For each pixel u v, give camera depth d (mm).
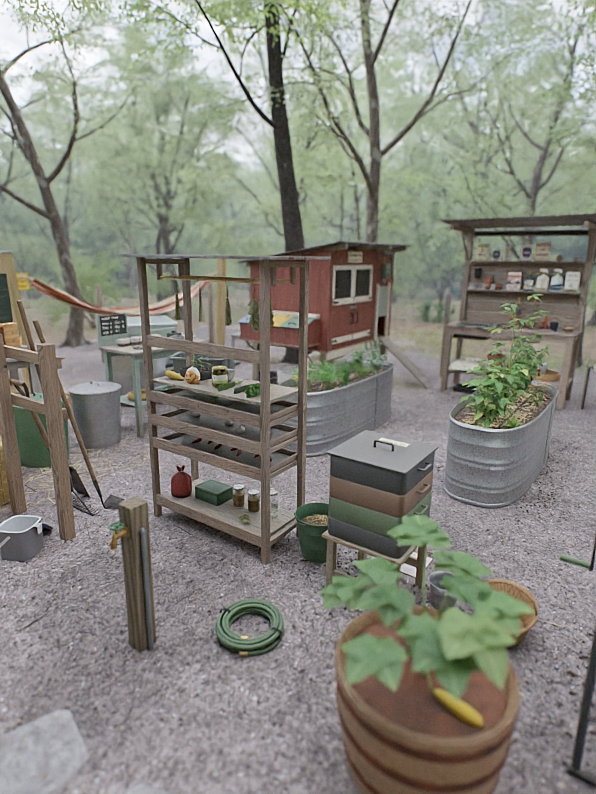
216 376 3075
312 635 2462
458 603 2703
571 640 2463
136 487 3999
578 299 6334
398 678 1477
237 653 2348
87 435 4724
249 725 1997
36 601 2692
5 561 3037
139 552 2235
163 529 3391
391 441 2697
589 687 1852
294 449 4653
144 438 5065
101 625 2520
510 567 3024
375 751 1604
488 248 6729
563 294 6415
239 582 2850
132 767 1838
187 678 2211
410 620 1631
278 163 7866
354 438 2736
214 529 3396
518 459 3718
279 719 2023
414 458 2473
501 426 3849
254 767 1838
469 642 1454
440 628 1542
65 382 7239
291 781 1792
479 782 1563
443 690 1715
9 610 2626
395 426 5503
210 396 3373
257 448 2856
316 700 2109
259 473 2888
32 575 2900
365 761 1653
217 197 14766
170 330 5809
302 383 3028
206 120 12771
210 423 3335
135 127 13934
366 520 2497
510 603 1697
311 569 2974
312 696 2123
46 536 3303
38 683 2188
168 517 3546
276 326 6225
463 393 6878
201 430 3096
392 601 1646
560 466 4499
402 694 1696
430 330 11789
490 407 3620
